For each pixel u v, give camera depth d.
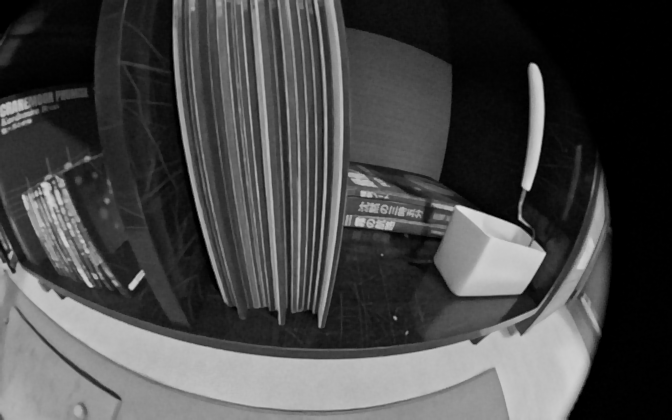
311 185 0.091
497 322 0.100
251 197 0.100
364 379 0.197
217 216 0.092
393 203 0.222
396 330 0.123
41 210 0.103
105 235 0.126
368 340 0.120
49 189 0.089
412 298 0.147
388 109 0.312
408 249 0.210
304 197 0.094
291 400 0.185
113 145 0.058
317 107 0.071
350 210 0.236
